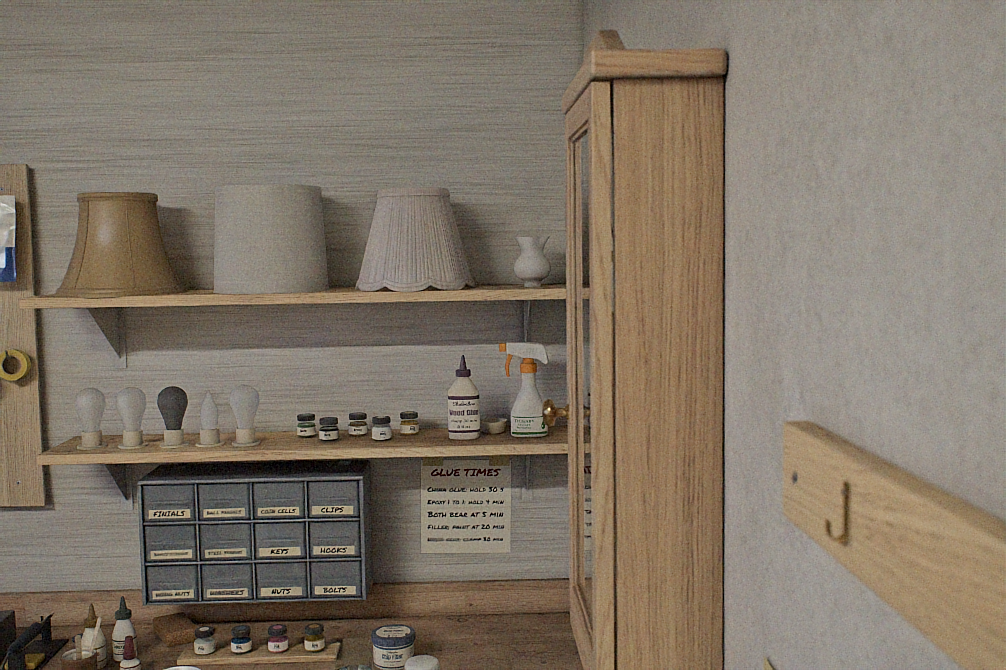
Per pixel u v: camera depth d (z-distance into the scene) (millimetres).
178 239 2141
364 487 2063
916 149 572
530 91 2138
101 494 2180
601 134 985
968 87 512
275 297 1916
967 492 521
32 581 2191
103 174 2125
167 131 2122
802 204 768
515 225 2160
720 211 994
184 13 2104
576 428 1246
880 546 577
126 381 2162
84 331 2151
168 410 2012
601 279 996
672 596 1025
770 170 847
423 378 2181
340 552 2050
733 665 998
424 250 1941
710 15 1041
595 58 964
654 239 995
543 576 2224
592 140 985
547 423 1254
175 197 2134
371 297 1922
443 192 1988
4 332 2114
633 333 1002
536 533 2216
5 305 2110
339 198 2144
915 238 576
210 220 2140
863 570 603
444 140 2141
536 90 2138
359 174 2141
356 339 2170
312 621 2183
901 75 590
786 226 807
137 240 1955
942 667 552
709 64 968
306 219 1958
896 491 554
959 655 486
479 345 2179
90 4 2096
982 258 501
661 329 1002
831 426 715
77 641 1827
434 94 2132
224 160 2130
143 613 2182
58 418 2164
